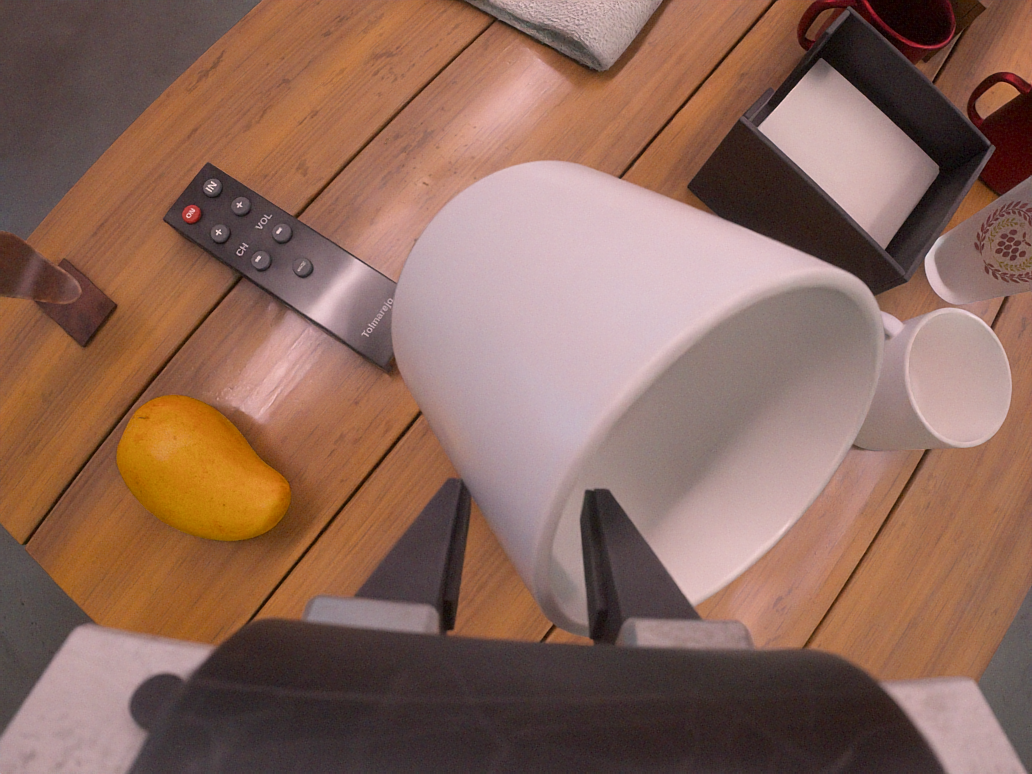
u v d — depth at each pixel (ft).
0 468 1.095
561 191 0.379
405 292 0.436
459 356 0.349
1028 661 3.743
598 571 0.329
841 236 1.052
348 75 1.276
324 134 1.252
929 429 0.974
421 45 1.301
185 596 1.099
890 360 1.030
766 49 1.381
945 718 0.175
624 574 0.303
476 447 0.329
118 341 1.154
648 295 0.266
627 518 0.358
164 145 1.219
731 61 1.366
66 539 1.091
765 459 0.458
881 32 1.146
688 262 0.274
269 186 1.226
